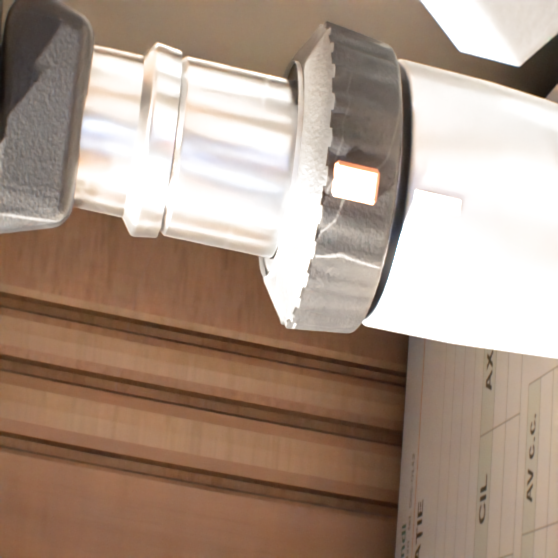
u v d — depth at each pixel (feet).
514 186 0.557
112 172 0.549
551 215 0.561
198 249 1.679
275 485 1.644
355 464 1.664
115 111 0.545
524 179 0.559
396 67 0.562
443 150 0.553
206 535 1.602
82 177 0.550
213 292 1.672
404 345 1.715
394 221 0.558
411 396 1.599
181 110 0.550
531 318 0.575
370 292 0.557
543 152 0.566
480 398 1.349
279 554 1.618
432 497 1.465
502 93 0.582
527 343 0.590
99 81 0.547
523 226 0.558
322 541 1.633
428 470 1.493
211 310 1.666
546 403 1.170
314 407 1.671
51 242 1.638
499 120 0.566
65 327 1.620
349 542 1.641
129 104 0.547
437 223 0.551
